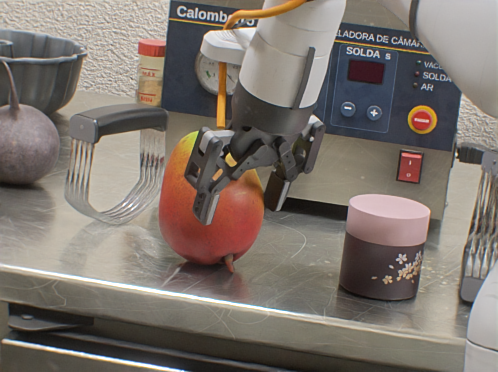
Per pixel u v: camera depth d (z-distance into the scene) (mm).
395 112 1456
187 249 1267
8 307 1268
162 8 2104
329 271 1325
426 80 1440
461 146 1554
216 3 1461
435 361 1186
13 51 1851
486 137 2065
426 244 1450
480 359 849
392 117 1458
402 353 1190
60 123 1820
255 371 1212
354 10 1436
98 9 2123
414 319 1216
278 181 1274
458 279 1344
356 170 1483
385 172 1477
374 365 1220
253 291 1244
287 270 1314
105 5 2119
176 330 1225
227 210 1248
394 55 1439
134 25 2119
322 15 1115
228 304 1209
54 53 1946
